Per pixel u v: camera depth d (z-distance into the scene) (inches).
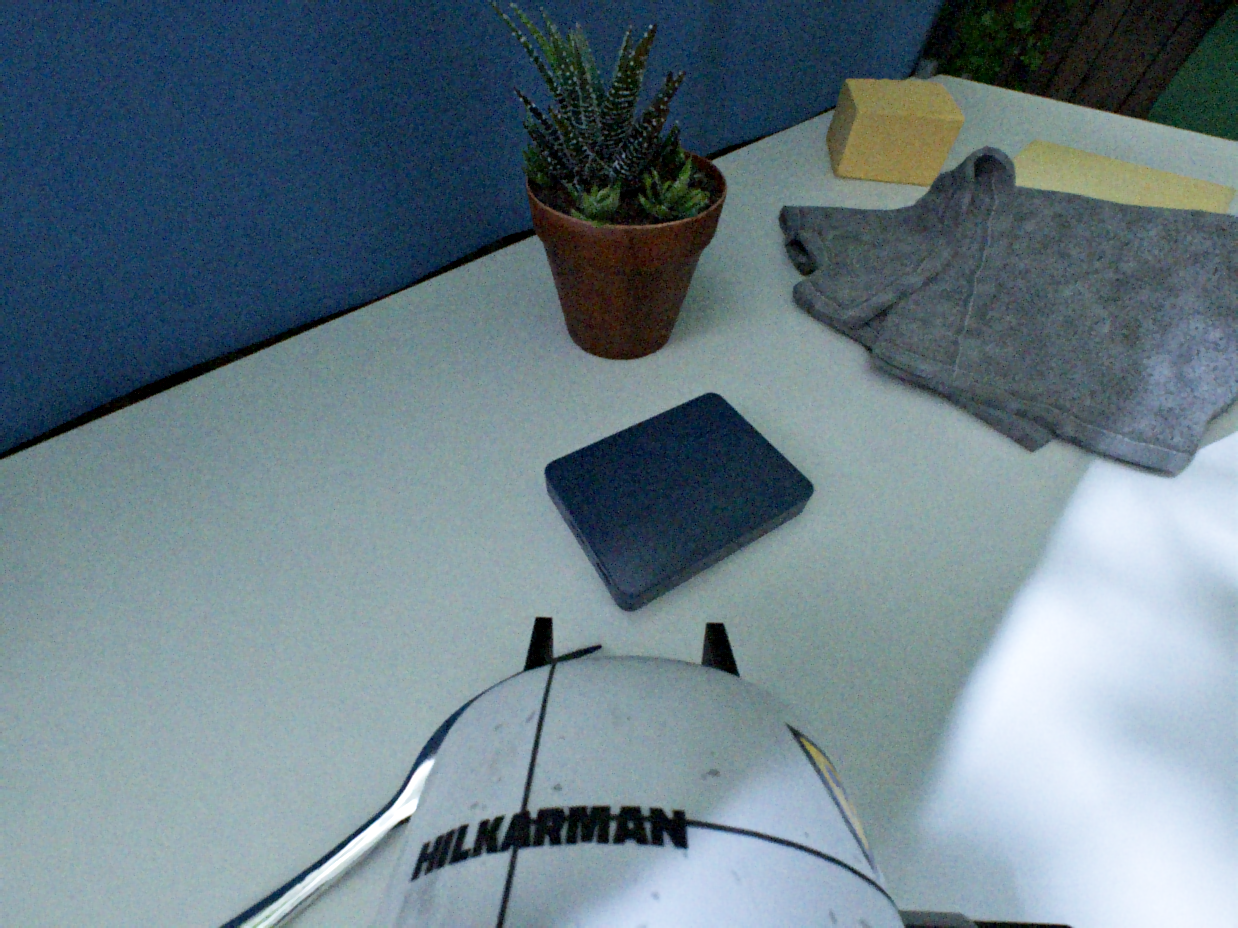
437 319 11.14
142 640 6.64
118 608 6.91
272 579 7.20
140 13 6.92
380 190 10.33
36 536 7.60
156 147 7.82
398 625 6.80
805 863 2.37
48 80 6.76
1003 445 8.99
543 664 4.15
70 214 7.67
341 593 7.08
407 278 11.90
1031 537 7.79
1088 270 9.70
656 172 7.92
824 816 2.70
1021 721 6.15
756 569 7.39
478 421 9.20
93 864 5.19
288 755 5.83
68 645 6.59
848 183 15.87
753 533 7.23
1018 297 10.07
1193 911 5.07
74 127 7.16
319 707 6.15
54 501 8.00
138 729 5.98
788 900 2.18
